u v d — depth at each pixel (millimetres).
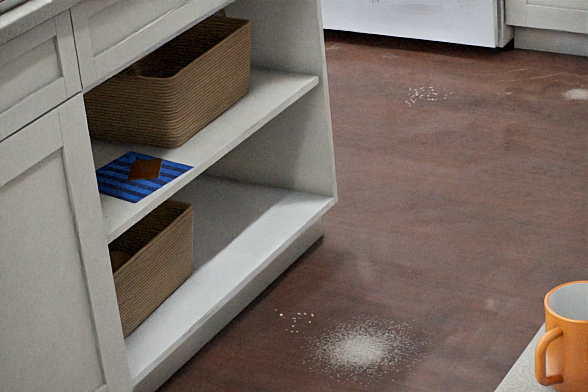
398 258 3301
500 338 2957
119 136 2966
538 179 3599
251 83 3209
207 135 2971
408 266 3263
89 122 2983
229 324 3106
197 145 2930
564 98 4043
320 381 2876
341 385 2857
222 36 3150
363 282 3217
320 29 3167
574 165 3652
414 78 4272
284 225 3243
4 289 2336
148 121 2907
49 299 2446
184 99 2895
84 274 2520
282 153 3368
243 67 3105
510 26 4386
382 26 4473
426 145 3840
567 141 3785
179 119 2895
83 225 2487
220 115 3060
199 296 2990
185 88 2888
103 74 2471
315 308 3134
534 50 4396
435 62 4374
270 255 3126
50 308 2453
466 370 2863
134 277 2837
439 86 4200
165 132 2902
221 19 3133
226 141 2935
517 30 4399
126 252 3141
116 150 2945
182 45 3207
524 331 2972
